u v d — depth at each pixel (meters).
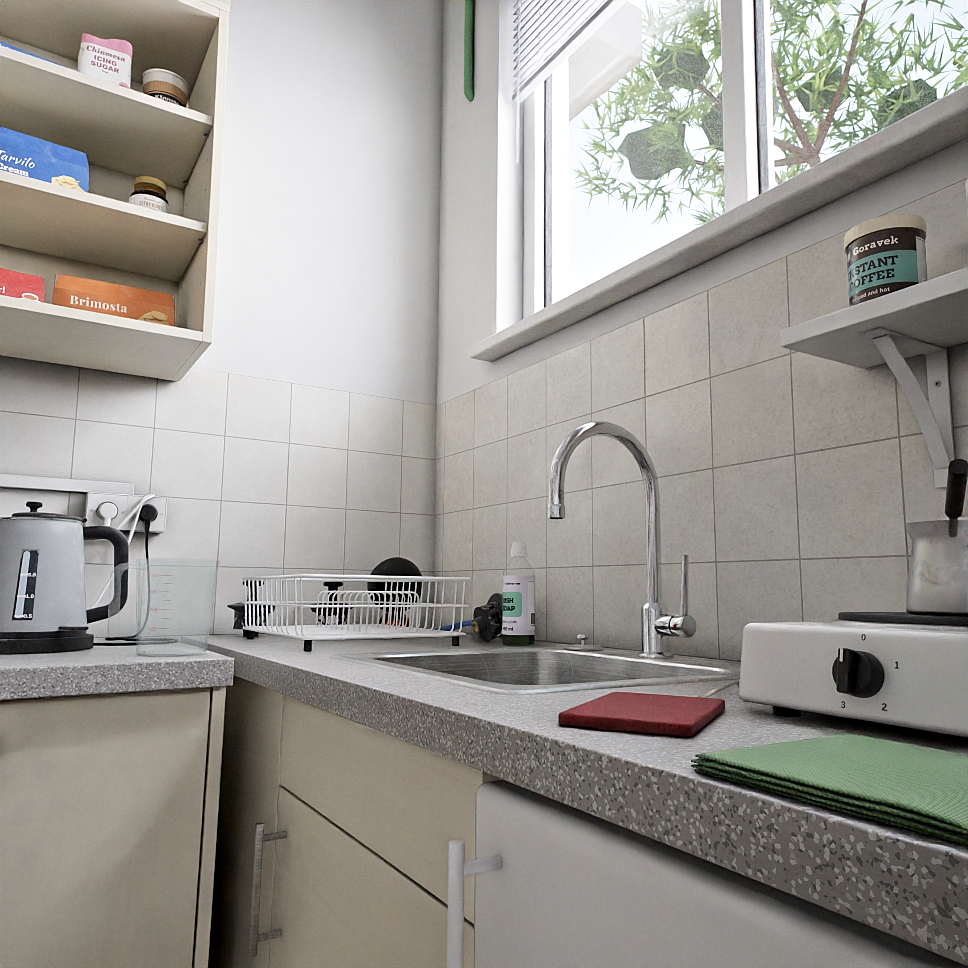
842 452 1.036
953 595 0.624
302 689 0.966
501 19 1.945
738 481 1.179
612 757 0.473
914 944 0.348
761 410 1.154
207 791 1.120
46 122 1.505
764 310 1.165
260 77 1.906
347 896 0.892
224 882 1.338
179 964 1.078
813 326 0.892
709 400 1.243
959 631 0.569
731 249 1.230
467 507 1.881
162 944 1.070
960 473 0.533
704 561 1.224
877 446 0.995
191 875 1.097
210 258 1.457
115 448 1.637
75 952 1.017
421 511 2.006
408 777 0.787
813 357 1.086
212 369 1.763
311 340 1.898
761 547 1.134
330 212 1.965
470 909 0.669
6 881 0.986
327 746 0.985
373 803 0.854
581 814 0.536
